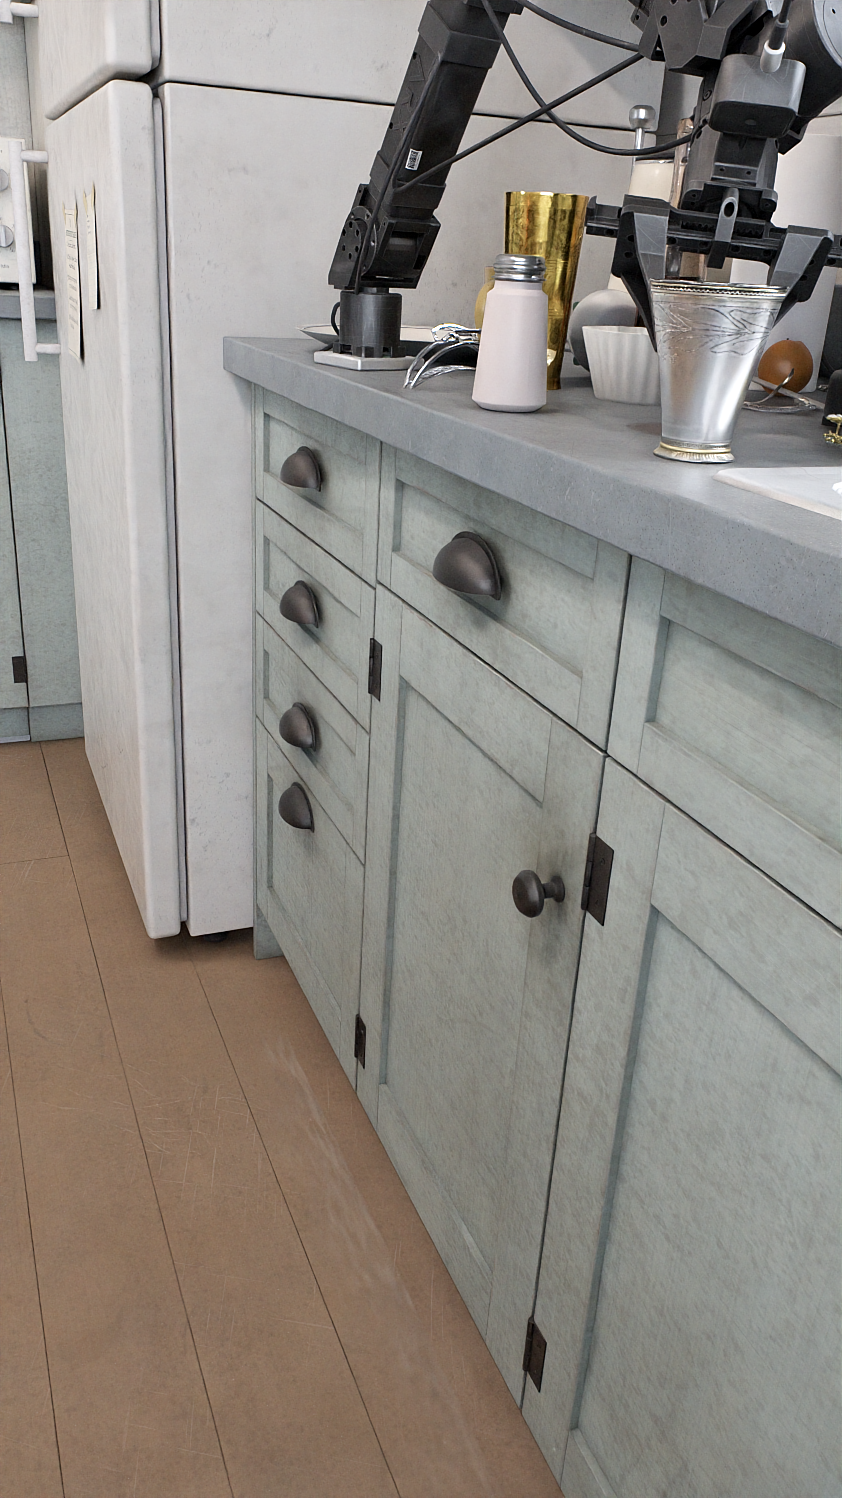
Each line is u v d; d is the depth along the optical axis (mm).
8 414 2207
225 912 1789
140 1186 1358
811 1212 617
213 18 1318
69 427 2025
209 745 1669
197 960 1791
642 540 623
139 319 1413
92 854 2081
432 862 1079
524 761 862
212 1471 1048
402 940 1180
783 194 1072
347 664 1252
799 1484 652
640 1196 784
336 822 1325
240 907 1795
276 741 1541
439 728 1029
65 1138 1424
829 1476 626
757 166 712
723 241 720
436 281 1530
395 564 1066
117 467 1544
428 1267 1271
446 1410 1115
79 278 1700
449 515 961
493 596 876
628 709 719
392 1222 1327
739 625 610
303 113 1392
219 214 1400
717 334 655
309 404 1141
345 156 1428
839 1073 573
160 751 1644
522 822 893
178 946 1824
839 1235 598
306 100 1388
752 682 617
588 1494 891
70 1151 1404
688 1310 743
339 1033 1405
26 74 2492
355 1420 1100
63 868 2030
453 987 1063
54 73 1721
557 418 856
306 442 1306
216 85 1351
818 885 573
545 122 1508
